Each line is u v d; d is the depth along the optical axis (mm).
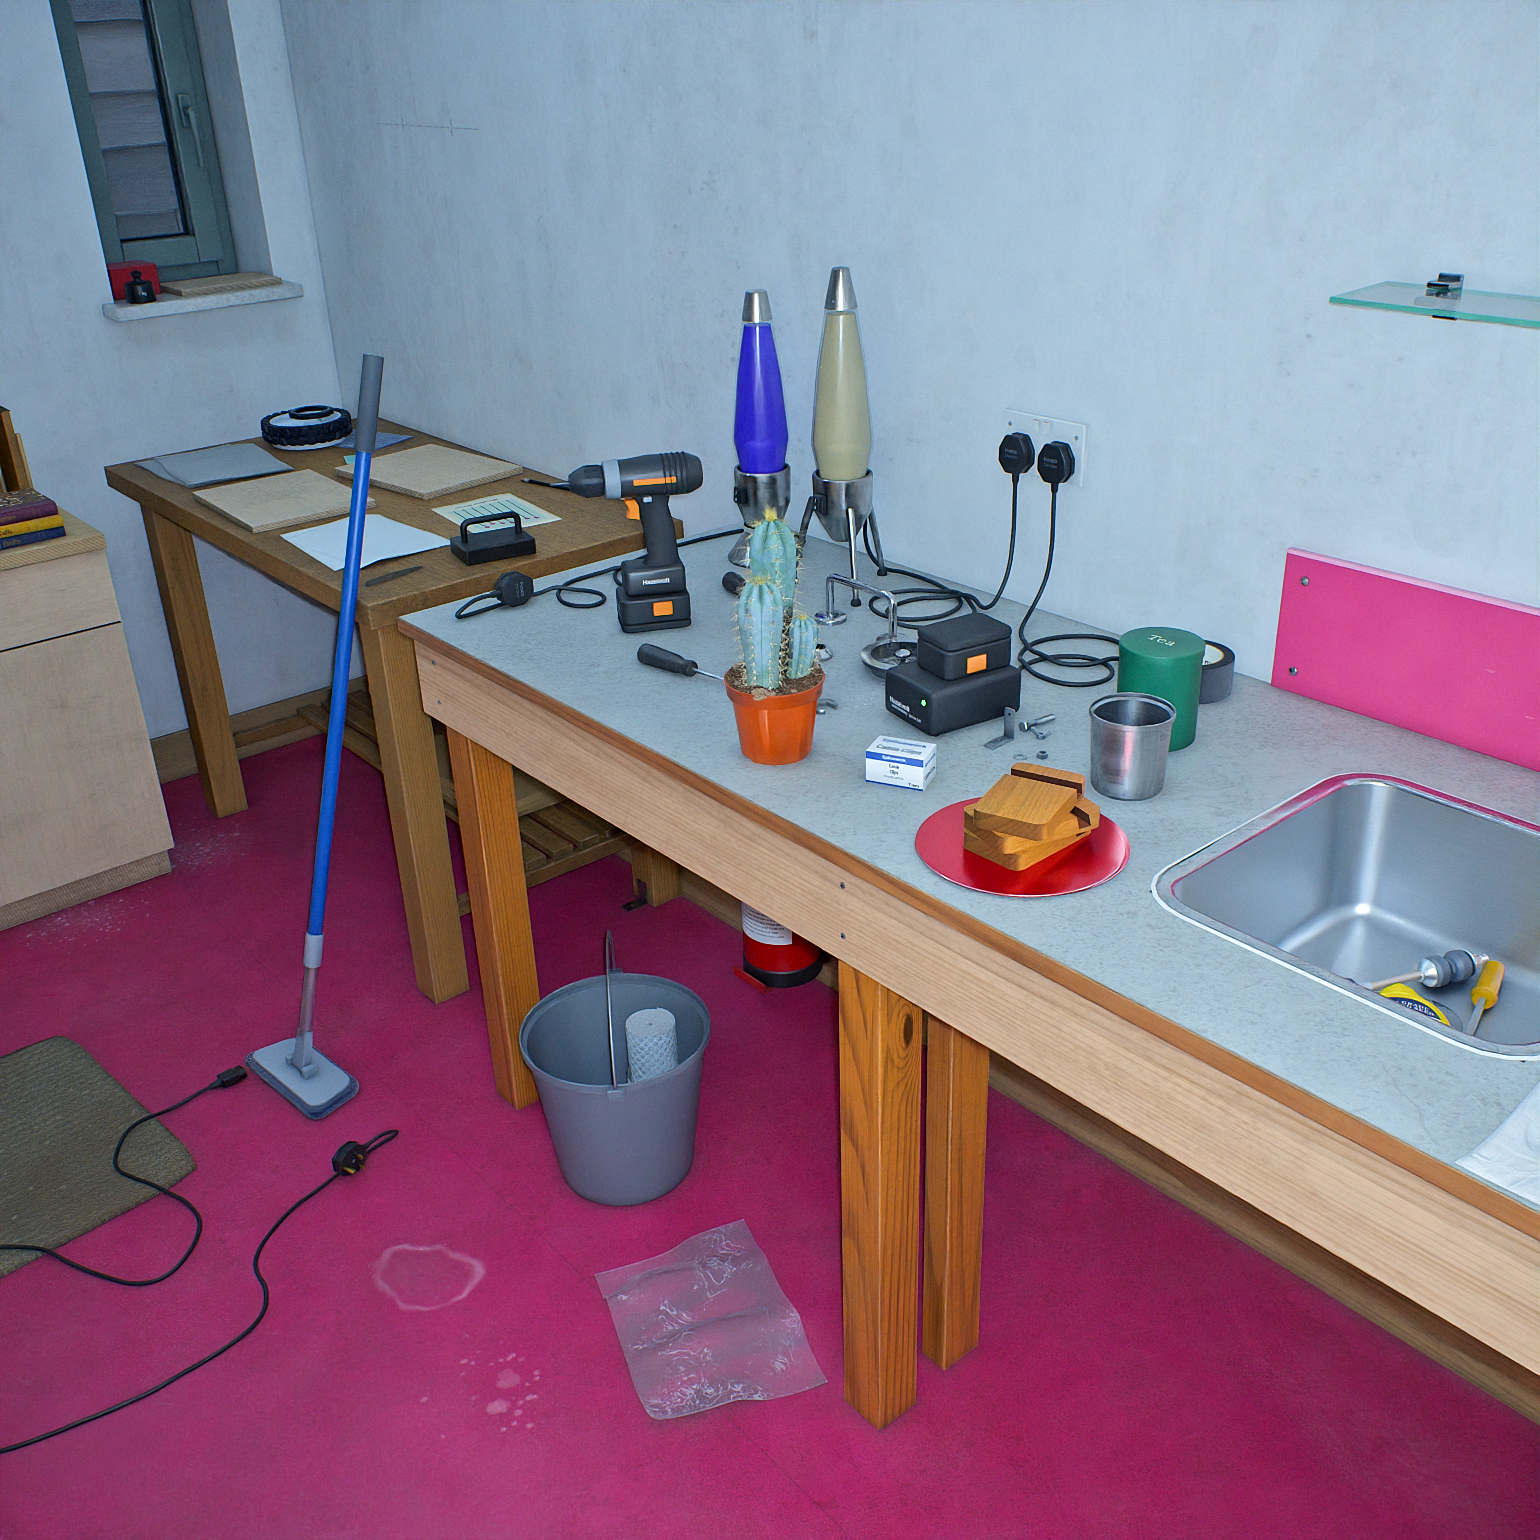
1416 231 1662
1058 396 2107
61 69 3215
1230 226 1829
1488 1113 1211
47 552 2991
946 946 1564
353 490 2471
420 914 2861
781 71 2318
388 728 2702
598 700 2000
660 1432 2039
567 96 2744
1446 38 1577
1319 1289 2230
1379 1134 1199
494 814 2411
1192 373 1932
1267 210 1787
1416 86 1615
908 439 2355
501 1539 1902
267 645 3931
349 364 3750
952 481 2311
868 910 1647
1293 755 1793
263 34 3451
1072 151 1966
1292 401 1838
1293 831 1677
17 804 3122
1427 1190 1199
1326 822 1721
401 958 3095
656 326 2754
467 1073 2749
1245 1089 1312
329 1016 2921
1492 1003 1600
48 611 3039
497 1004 2569
